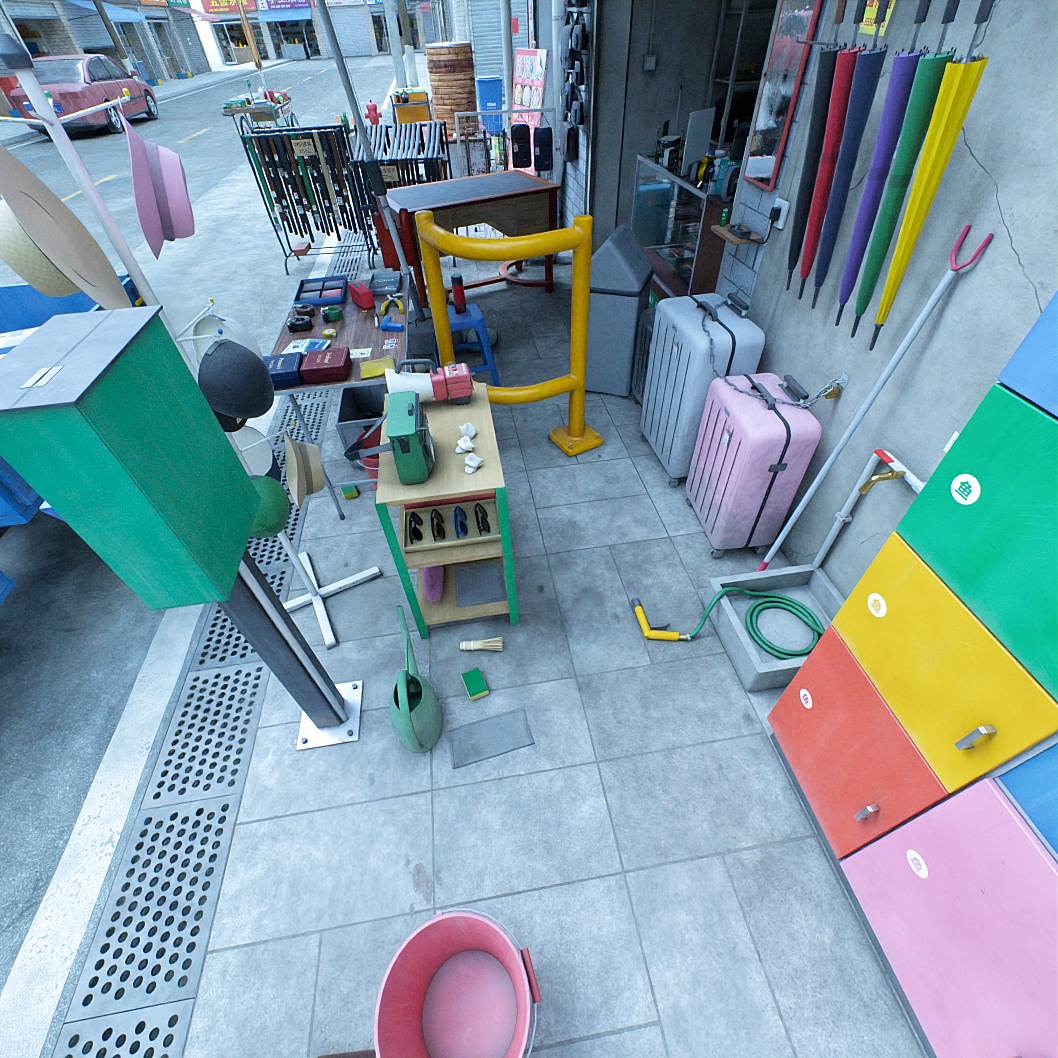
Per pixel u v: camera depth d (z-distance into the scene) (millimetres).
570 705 1728
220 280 4876
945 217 1264
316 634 1975
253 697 1799
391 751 1644
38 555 2345
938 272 1302
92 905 1384
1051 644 709
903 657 976
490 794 1540
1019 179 1091
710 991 1212
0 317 2487
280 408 3171
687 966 1245
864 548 1693
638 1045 1154
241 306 4387
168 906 1376
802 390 1762
